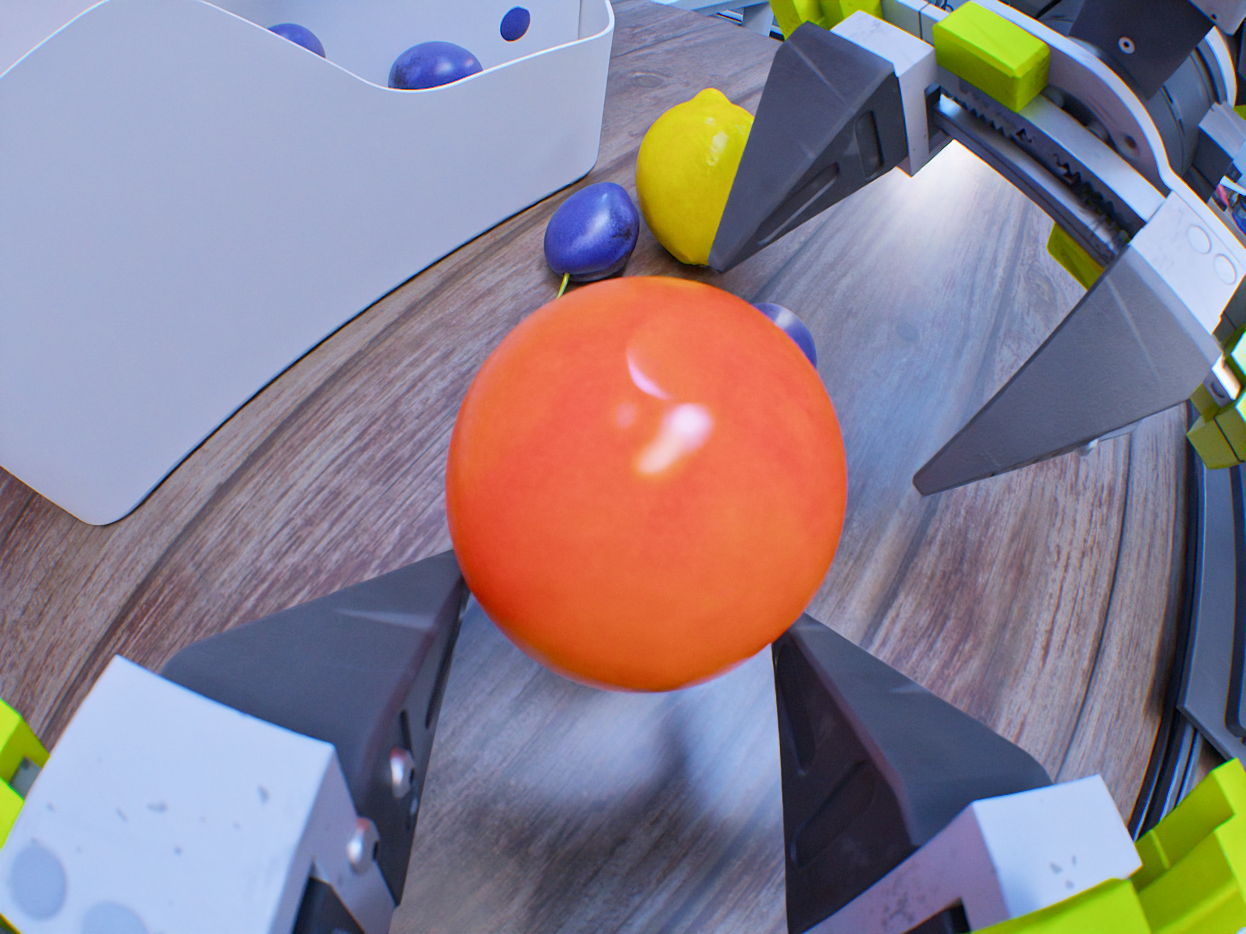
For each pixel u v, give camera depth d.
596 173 0.269
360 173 0.162
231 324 0.160
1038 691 0.164
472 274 0.229
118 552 0.157
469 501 0.063
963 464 0.087
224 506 0.172
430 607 0.074
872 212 0.279
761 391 0.056
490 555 0.062
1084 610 0.180
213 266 0.138
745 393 0.055
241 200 0.131
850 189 0.115
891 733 0.062
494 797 0.142
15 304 0.078
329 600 0.067
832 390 0.216
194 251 0.128
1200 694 0.136
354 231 0.179
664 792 0.147
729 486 0.054
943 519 0.194
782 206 0.109
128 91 0.074
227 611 0.155
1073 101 0.076
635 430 0.053
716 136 0.188
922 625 0.175
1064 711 0.161
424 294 0.222
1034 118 0.081
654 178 0.203
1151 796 0.133
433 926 0.120
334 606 0.066
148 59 0.072
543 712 0.155
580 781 0.146
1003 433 0.082
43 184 0.067
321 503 0.177
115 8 0.052
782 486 0.056
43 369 0.098
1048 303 0.267
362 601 0.070
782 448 0.056
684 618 0.057
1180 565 0.194
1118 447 0.223
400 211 0.190
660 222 0.213
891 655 0.169
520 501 0.057
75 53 0.052
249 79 0.103
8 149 0.051
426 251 0.218
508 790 0.143
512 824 0.138
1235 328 0.070
